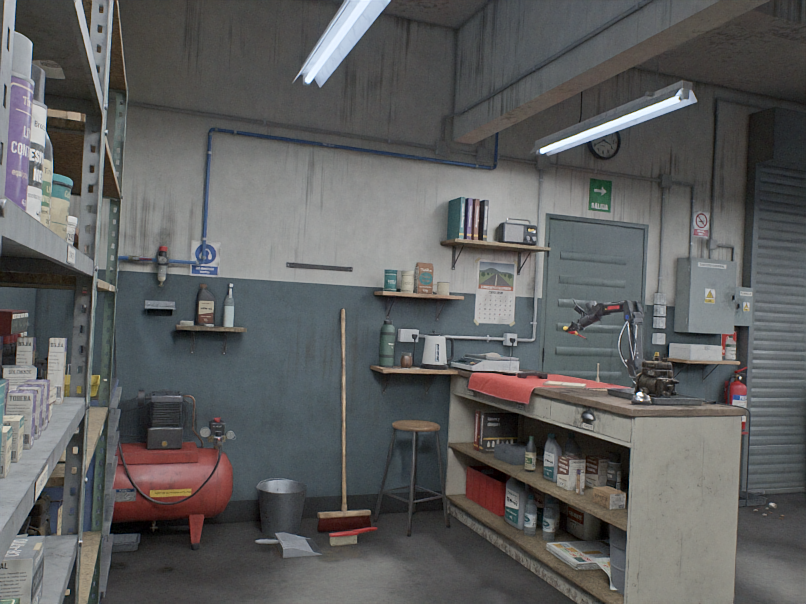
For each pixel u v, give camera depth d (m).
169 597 2.926
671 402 2.927
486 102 4.018
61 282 1.329
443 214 4.443
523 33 3.649
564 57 3.265
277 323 4.063
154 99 3.814
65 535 1.314
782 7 3.612
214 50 3.928
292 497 3.764
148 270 3.807
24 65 0.707
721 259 5.277
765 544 4.078
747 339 5.275
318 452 4.155
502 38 3.871
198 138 3.899
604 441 3.775
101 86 1.338
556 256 4.751
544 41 3.444
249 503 4.009
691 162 5.169
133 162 3.777
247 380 4.002
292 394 4.097
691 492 2.846
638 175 4.994
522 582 3.294
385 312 4.304
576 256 4.805
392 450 4.325
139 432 3.794
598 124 3.545
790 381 5.467
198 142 3.899
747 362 5.264
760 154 5.253
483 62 4.084
